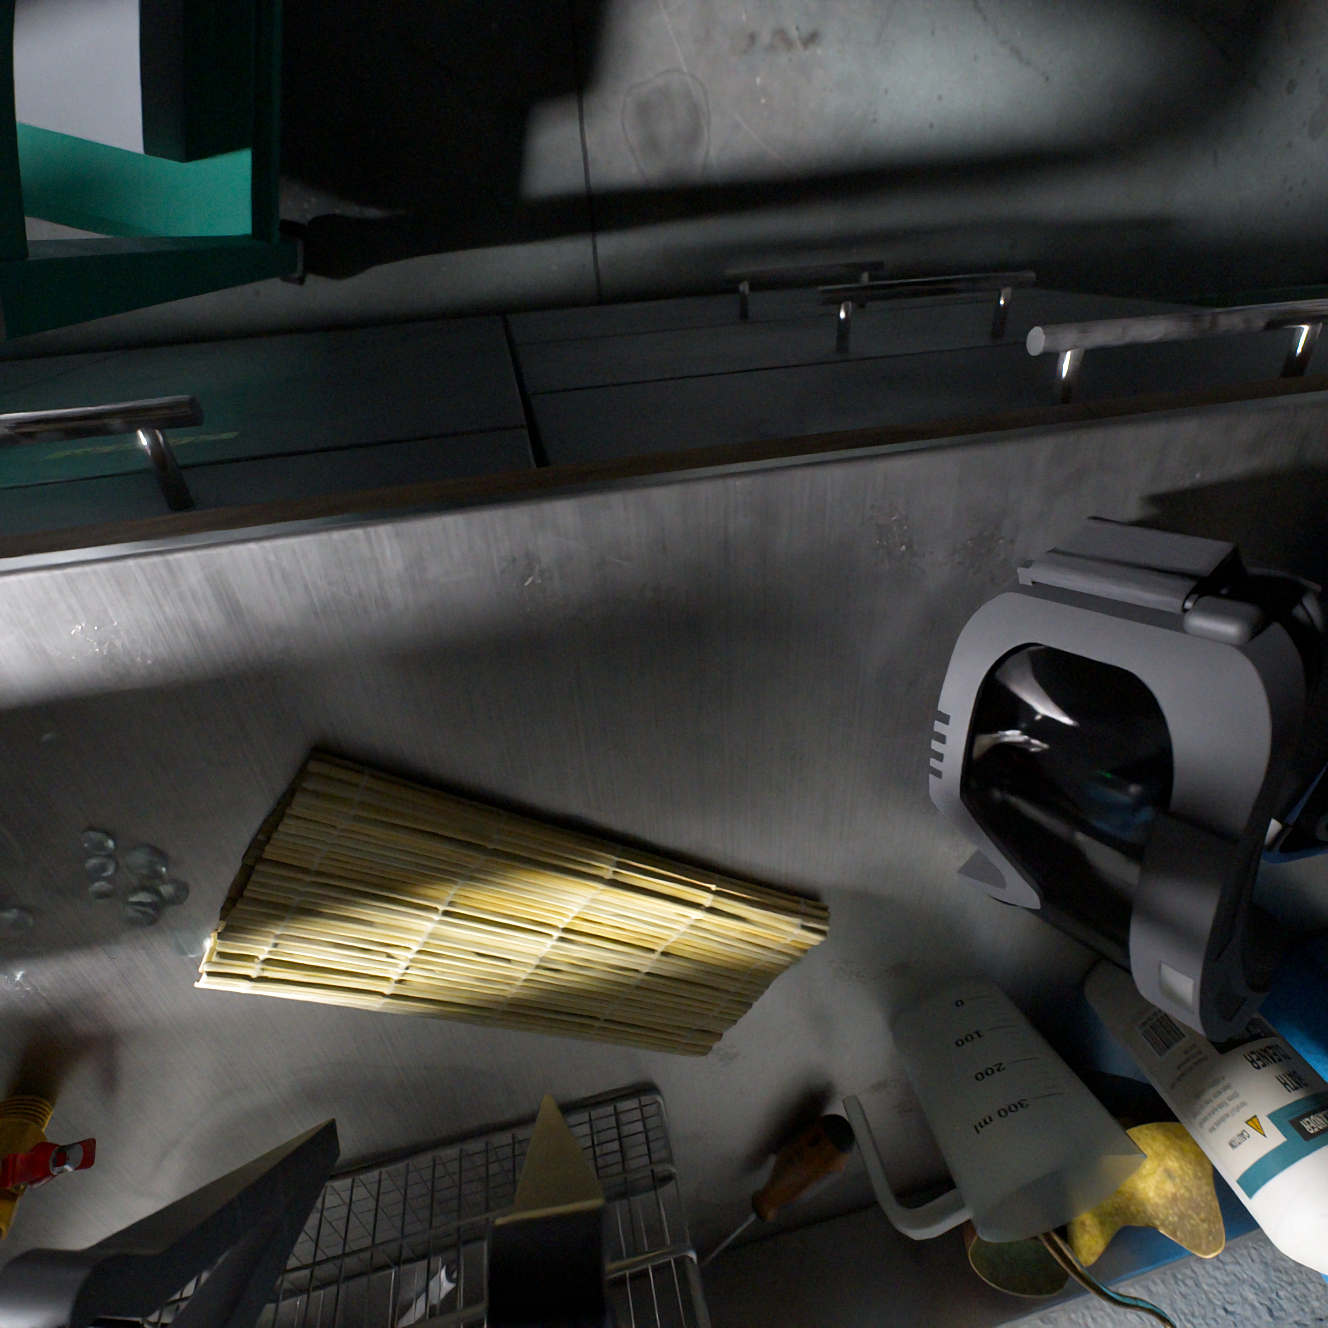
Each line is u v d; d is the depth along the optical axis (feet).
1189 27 3.236
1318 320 1.064
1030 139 3.341
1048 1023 1.537
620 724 0.879
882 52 3.044
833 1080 1.455
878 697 0.949
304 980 0.938
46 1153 0.917
